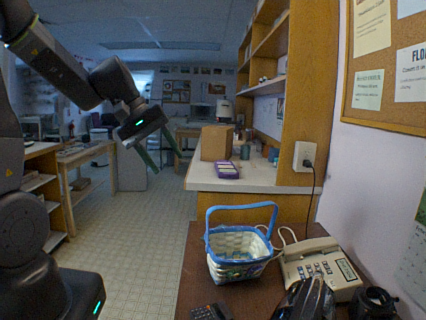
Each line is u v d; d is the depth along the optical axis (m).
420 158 0.458
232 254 0.696
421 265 0.410
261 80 1.691
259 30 1.679
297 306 0.361
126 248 1.823
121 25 2.852
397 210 0.525
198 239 0.817
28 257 0.273
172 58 5.362
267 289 0.580
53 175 1.594
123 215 2.389
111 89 0.427
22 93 5.782
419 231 0.435
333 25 0.823
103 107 6.003
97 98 0.434
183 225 2.317
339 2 0.806
